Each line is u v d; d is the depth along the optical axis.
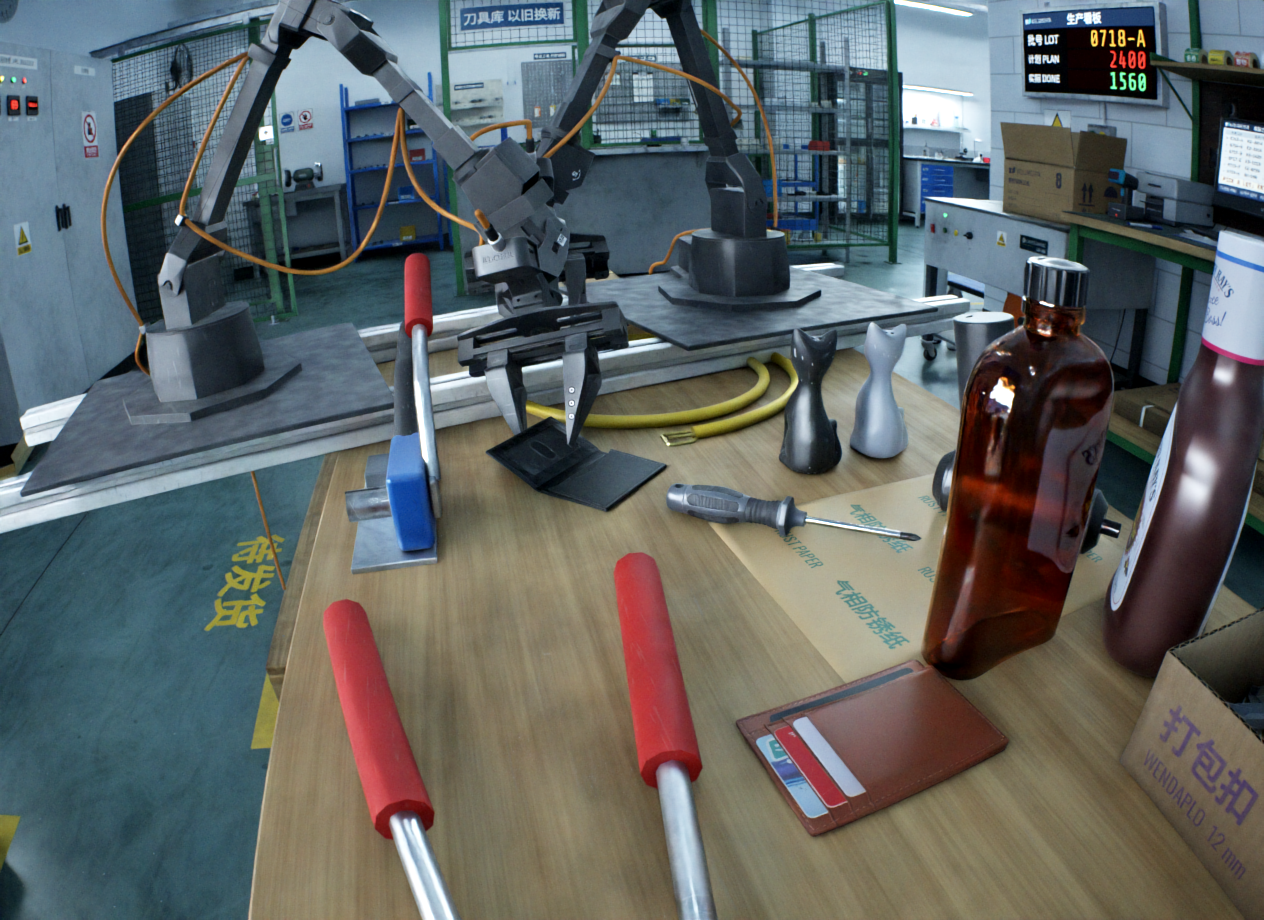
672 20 0.838
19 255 2.570
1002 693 0.352
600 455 0.647
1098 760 0.296
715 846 0.284
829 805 0.291
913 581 0.454
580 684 0.385
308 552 1.679
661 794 0.294
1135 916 0.212
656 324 0.866
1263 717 0.260
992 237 2.656
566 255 0.696
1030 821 0.272
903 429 0.627
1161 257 1.769
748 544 0.507
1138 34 2.189
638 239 5.173
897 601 0.436
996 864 0.255
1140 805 0.264
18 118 2.412
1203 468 0.289
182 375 0.671
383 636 0.423
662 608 0.406
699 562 0.490
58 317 2.993
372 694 0.337
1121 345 2.808
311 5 0.560
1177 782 0.248
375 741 0.308
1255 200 1.788
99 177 3.419
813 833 0.283
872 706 0.343
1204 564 0.294
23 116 2.457
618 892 0.264
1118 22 2.269
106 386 0.795
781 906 0.253
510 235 0.700
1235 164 1.843
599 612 0.444
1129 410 2.122
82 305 3.274
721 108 0.883
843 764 0.311
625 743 0.344
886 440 0.612
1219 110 1.947
